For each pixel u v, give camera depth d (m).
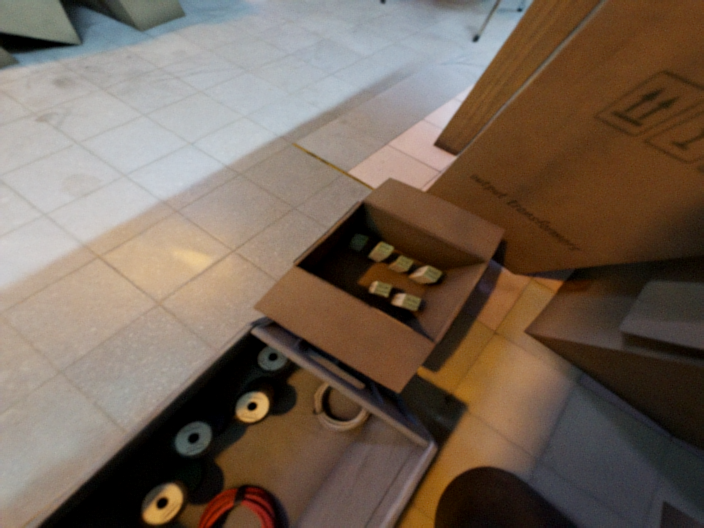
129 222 0.481
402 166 0.603
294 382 0.378
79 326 0.398
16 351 0.377
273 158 0.579
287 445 0.345
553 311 0.452
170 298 0.428
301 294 0.304
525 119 0.262
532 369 0.430
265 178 0.553
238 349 0.319
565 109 0.232
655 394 0.339
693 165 0.205
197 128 0.599
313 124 0.638
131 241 0.465
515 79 0.411
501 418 0.395
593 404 0.415
